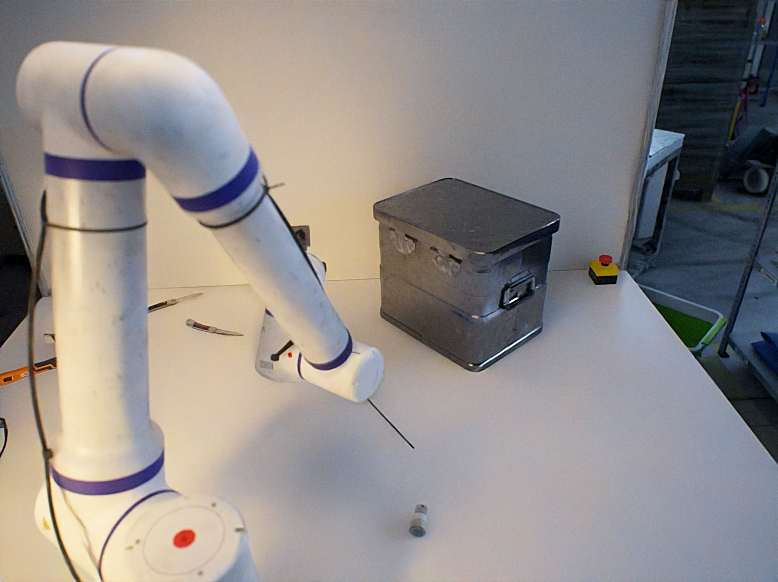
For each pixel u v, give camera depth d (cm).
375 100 164.7
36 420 77.2
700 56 378.5
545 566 104.5
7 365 158.7
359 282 192.2
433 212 153.4
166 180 65.3
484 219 149.0
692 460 124.3
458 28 155.9
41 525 86.6
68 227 69.6
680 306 268.3
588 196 182.4
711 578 101.1
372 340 164.8
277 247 78.4
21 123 162.9
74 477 78.6
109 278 72.7
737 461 123.5
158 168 63.6
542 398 142.6
